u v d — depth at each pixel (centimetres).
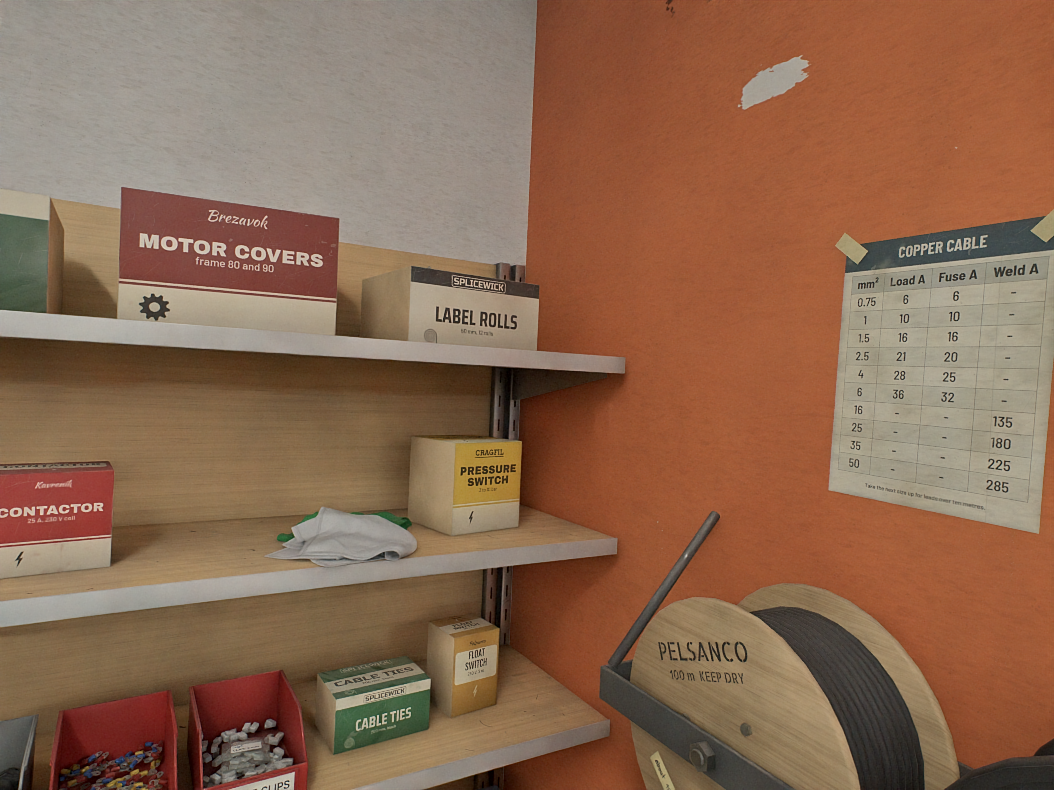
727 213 95.4
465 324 105.9
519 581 142.7
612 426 116.6
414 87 131.0
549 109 138.4
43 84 102.2
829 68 82.3
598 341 121.0
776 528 86.5
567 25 133.5
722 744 66.8
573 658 124.6
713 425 96.3
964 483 67.4
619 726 112.6
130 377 107.1
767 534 87.6
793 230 85.7
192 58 111.8
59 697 104.0
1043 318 62.2
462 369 136.0
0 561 77.7
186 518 111.7
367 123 126.6
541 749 104.4
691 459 99.9
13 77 100.5
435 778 95.5
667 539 103.8
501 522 113.5
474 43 137.1
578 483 125.0
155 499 109.4
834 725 58.8
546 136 139.0
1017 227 64.3
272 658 119.3
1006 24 66.0
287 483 119.5
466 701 111.0
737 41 95.1
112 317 105.7
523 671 128.2
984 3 67.8
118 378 106.3
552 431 133.3
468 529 109.1
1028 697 62.5
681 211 103.5
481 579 139.7
